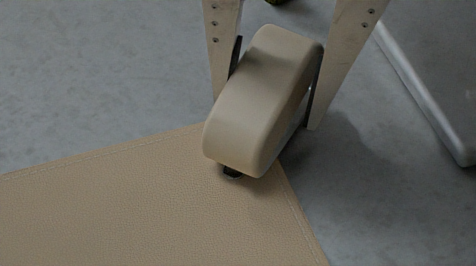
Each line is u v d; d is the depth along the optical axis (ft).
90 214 1.887
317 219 1.895
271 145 1.887
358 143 1.985
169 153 1.958
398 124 2.008
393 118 2.016
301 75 1.891
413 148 1.978
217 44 1.863
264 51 1.907
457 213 1.901
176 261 1.835
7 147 1.981
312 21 2.148
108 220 1.880
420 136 1.993
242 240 1.858
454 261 1.847
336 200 1.917
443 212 1.902
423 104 2.001
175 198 1.905
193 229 1.870
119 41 2.120
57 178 1.928
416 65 2.031
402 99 2.040
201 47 2.111
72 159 1.951
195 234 1.865
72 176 1.931
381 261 1.848
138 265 1.831
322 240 1.872
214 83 1.918
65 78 2.070
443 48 2.054
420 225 1.887
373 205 1.911
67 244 1.853
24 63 2.091
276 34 1.920
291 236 1.862
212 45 1.867
